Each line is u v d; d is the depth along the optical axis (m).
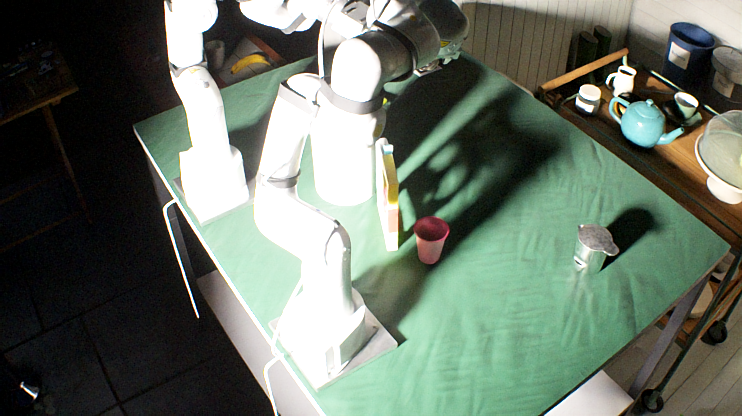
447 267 1.305
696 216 1.535
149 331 2.253
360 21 1.245
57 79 2.217
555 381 1.100
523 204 1.439
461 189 1.476
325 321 1.079
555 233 1.372
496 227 1.387
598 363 1.123
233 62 2.509
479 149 1.582
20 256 2.506
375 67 0.848
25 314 2.279
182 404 2.034
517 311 1.220
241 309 2.056
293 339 1.095
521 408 1.062
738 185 1.457
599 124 1.808
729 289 1.866
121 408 2.009
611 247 1.229
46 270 2.453
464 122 1.664
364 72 0.845
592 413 1.755
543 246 1.344
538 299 1.240
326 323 1.083
